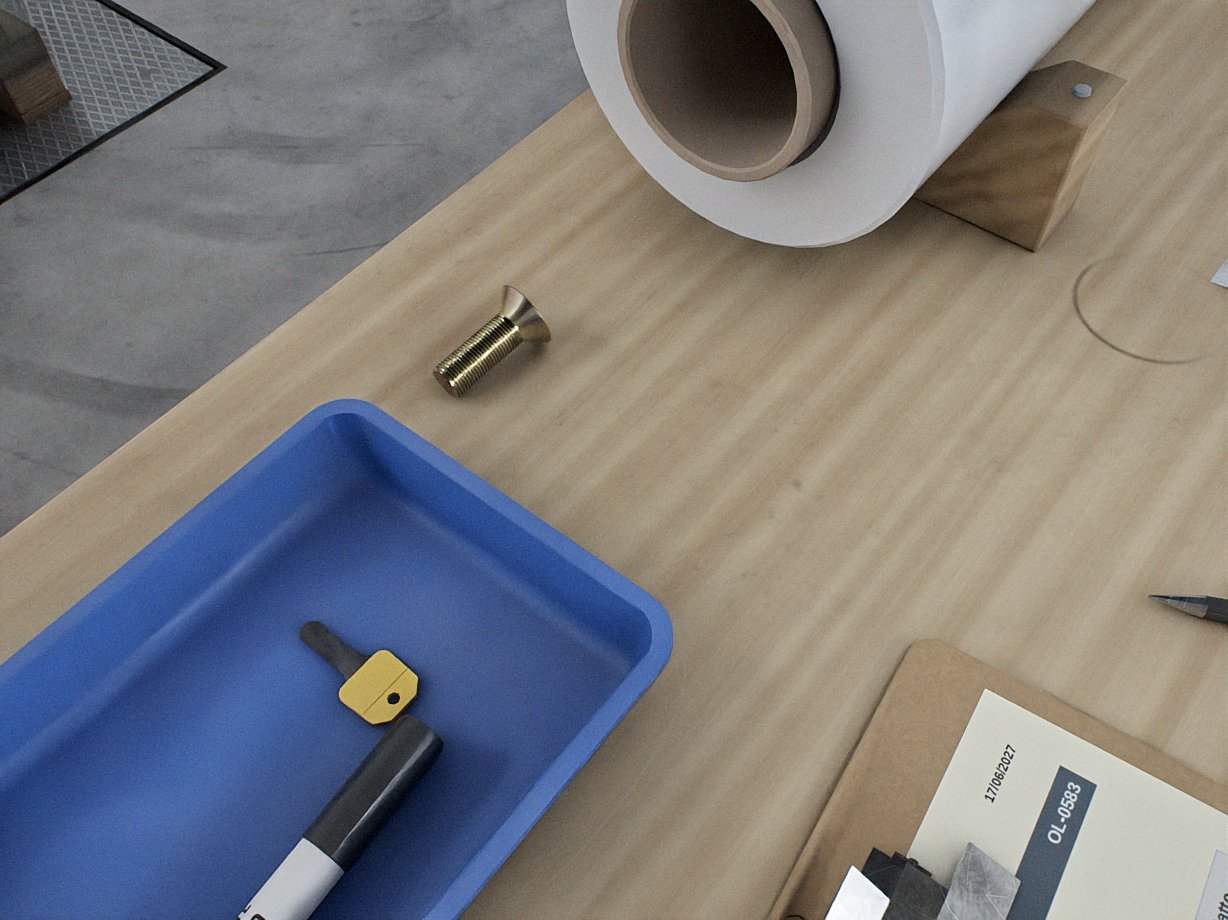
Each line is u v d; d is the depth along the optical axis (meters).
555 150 0.555
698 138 0.441
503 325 0.457
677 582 0.407
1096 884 0.339
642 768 0.366
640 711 0.377
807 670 0.385
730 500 0.428
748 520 0.422
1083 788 0.356
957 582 0.405
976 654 0.388
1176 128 0.554
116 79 2.093
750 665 0.387
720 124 0.447
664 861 0.348
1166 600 0.393
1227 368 0.462
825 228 0.436
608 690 0.378
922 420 0.449
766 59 0.467
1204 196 0.524
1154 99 0.568
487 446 0.446
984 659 0.387
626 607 0.366
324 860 0.331
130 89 2.074
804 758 0.367
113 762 0.368
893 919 0.325
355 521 0.422
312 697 0.380
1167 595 0.394
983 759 0.362
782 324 0.482
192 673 0.386
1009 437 0.443
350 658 0.385
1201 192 0.526
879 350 0.472
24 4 2.243
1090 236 0.510
